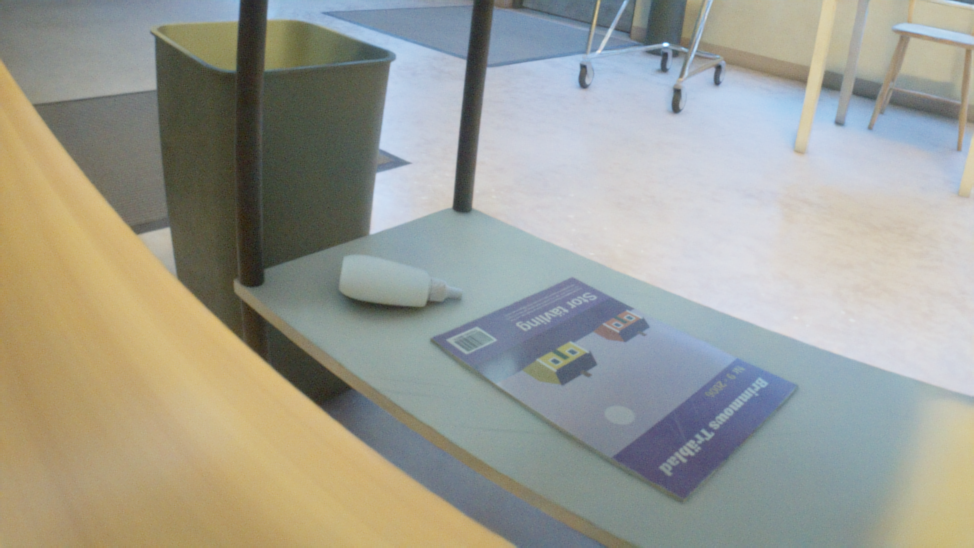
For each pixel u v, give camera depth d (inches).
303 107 30.34
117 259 4.91
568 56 141.13
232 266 29.03
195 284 31.44
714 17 161.24
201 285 30.93
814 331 51.63
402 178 68.51
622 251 61.15
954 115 136.82
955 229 76.47
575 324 27.63
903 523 18.05
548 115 98.86
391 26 141.26
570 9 185.41
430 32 141.69
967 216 81.18
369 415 34.65
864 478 20.27
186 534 2.61
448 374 23.10
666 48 139.40
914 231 74.63
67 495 2.55
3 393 2.99
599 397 23.13
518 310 27.94
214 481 3.07
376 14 151.51
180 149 30.19
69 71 75.76
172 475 2.97
